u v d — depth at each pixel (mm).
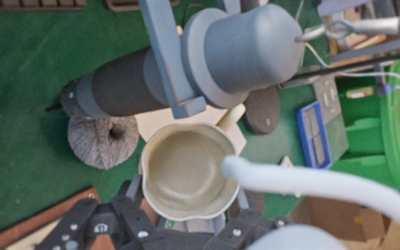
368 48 1141
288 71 142
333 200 2498
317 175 63
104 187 488
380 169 1518
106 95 203
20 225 392
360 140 1518
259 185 61
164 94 176
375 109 1476
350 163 1589
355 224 2435
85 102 224
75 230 167
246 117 743
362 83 1575
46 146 433
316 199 2585
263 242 69
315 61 1092
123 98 195
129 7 525
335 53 1213
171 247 165
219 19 156
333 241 69
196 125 232
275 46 134
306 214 2609
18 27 421
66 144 452
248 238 183
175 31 149
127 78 187
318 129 1030
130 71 185
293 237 66
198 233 181
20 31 422
